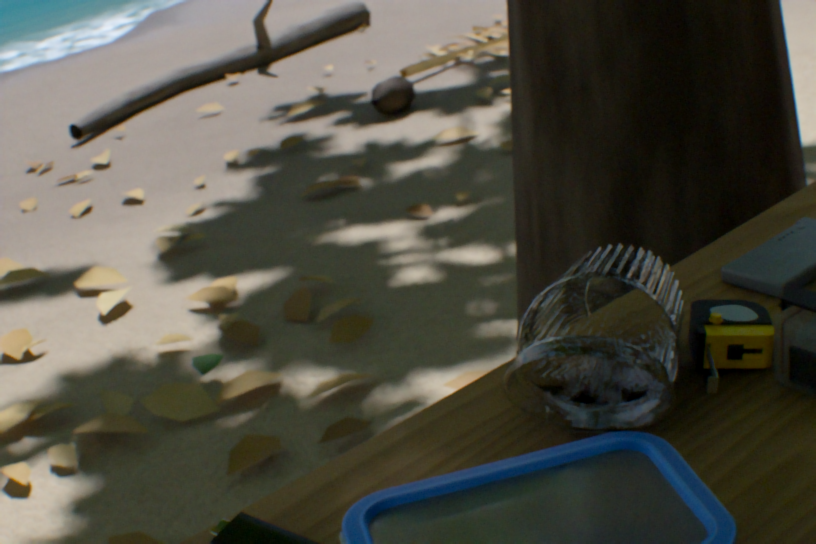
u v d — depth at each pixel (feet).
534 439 2.792
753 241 3.666
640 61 6.589
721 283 3.421
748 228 3.767
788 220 3.780
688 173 6.782
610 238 7.030
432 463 2.760
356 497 2.671
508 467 2.257
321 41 24.418
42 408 9.168
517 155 7.676
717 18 6.519
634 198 6.877
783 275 3.286
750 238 3.691
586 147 6.929
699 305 3.020
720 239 3.718
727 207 6.855
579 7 6.623
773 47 6.805
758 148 6.878
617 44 6.572
